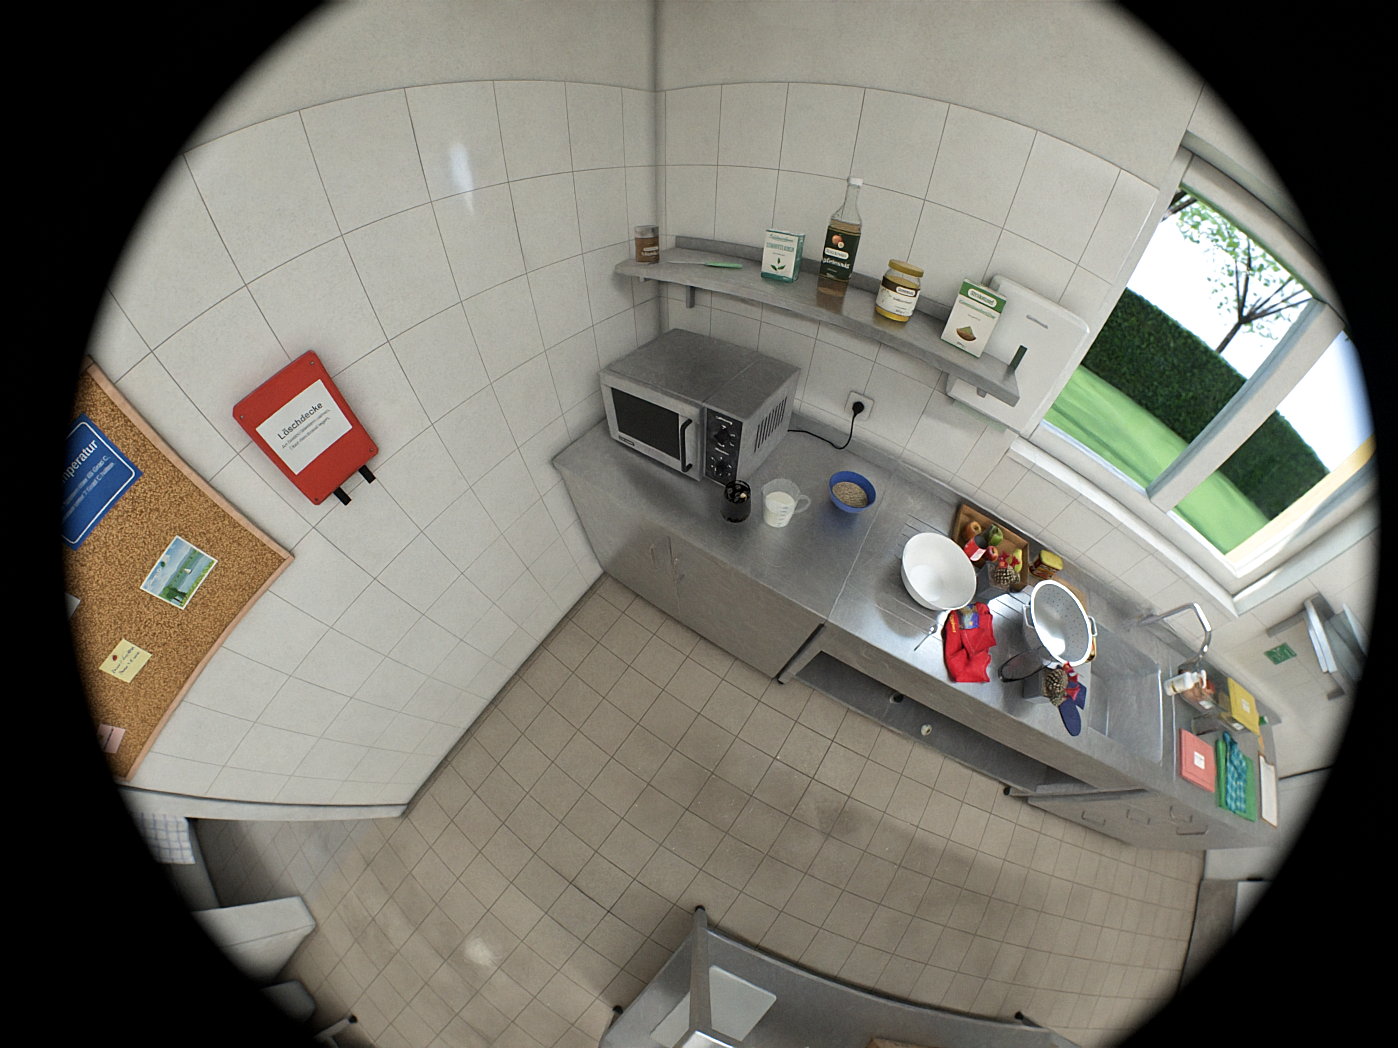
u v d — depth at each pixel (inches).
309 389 15.69
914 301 25.52
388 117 9.90
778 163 26.65
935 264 26.80
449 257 21.44
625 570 61.11
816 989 24.64
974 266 24.65
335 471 20.19
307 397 15.79
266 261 9.32
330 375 17.67
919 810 47.77
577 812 46.70
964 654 30.89
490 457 37.65
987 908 33.90
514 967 27.32
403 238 17.09
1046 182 15.29
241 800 13.62
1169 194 9.79
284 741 19.73
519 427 39.53
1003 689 29.17
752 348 46.94
